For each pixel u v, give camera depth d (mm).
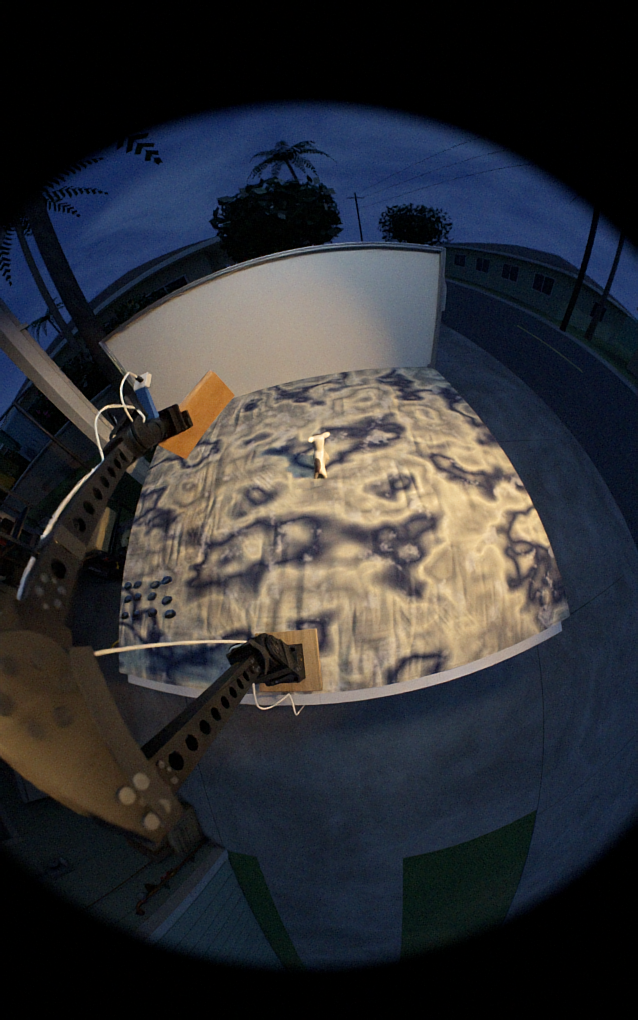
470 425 714
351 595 575
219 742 1010
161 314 553
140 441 294
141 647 189
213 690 217
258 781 865
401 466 695
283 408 930
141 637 635
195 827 645
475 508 588
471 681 904
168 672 572
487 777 584
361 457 738
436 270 429
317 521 675
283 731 1004
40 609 76
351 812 686
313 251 420
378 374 934
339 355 895
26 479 2600
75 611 1647
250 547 685
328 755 900
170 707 1143
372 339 806
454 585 524
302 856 527
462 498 610
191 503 811
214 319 650
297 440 825
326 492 708
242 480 798
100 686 78
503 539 532
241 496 769
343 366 954
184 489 852
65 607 97
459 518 589
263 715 1062
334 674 503
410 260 415
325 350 868
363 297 609
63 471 2923
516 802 393
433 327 700
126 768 54
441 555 562
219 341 755
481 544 545
